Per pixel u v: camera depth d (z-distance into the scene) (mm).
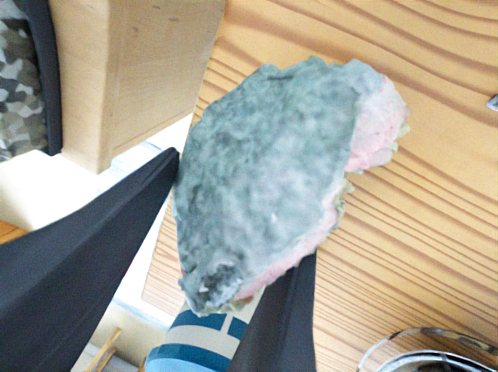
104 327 2274
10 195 1614
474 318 169
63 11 221
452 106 113
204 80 138
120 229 63
